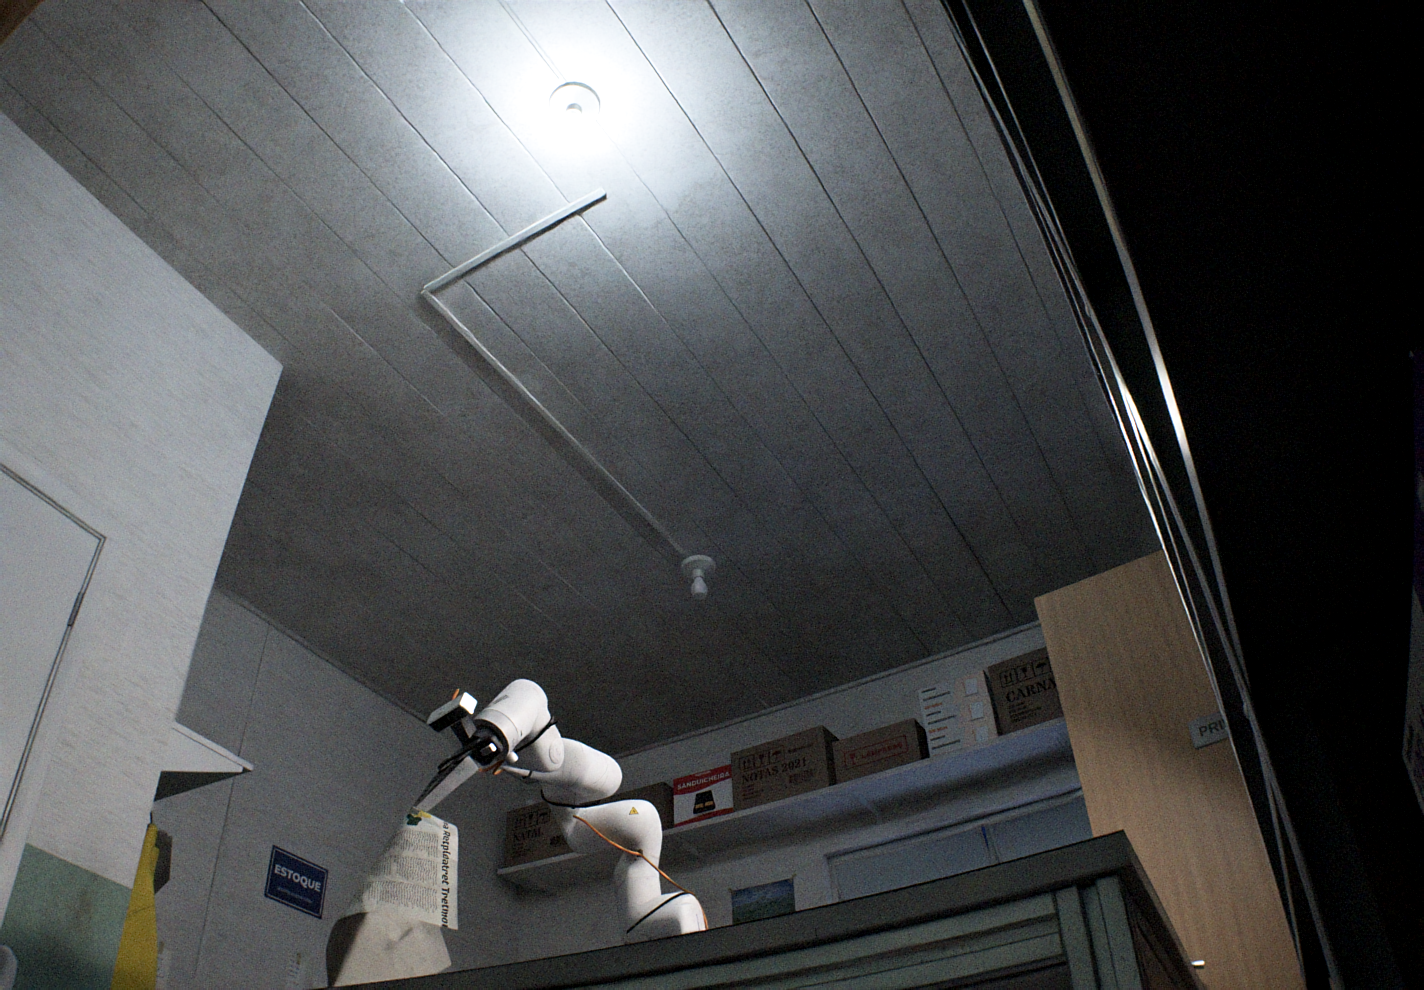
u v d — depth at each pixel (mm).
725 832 4327
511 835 4781
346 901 3926
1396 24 269
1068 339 3145
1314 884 469
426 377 3184
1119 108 296
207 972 3225
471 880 4633
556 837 4631
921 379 3259
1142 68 285
